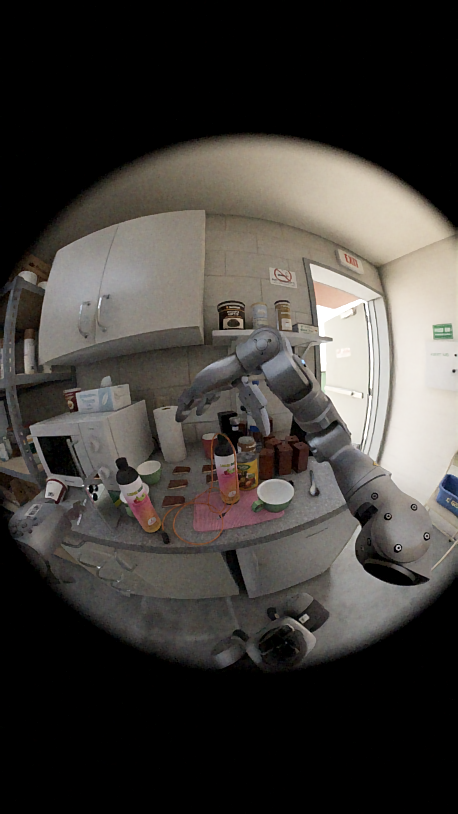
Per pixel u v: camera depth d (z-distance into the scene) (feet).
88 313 1.017
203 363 2.443
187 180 0.771
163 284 1.207
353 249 2.487
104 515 0.700
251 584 1.250
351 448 0.651
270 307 2.501
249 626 0.928
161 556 0.900
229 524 1.004
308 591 1.525
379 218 1.105
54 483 0.717
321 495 1.241
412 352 2.791
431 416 2.394
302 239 2.287
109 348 1.440
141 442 1.809
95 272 0.896
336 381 6.342
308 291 2.589
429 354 2.113
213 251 2.025
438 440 2.137
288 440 1.818
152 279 1.158
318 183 0.815
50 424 0.827
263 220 2.003
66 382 1.777
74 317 0.957
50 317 0.800
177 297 1.282
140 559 0.860
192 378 2.446
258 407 0.724
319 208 1.439
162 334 1.458
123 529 0.777
